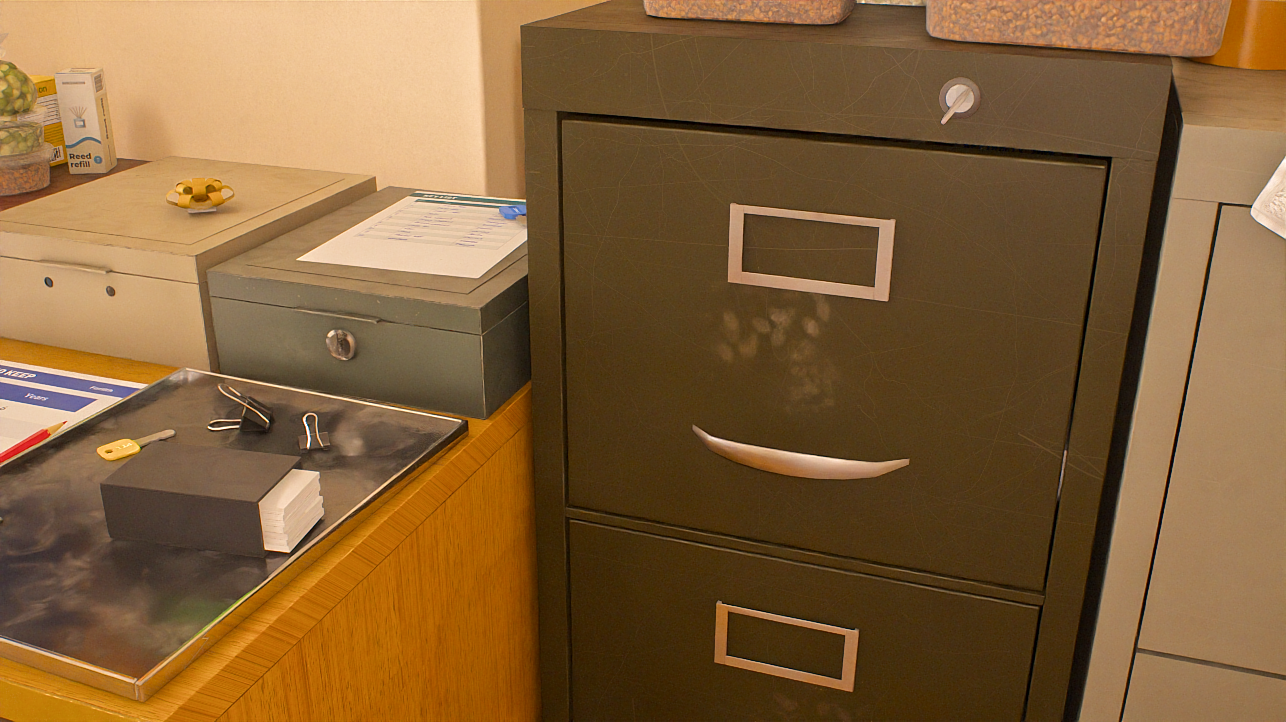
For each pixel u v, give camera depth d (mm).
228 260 928
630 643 961
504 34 1150
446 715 860
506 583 929
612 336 868
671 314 846
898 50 730
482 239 978
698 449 877
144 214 1004
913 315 788
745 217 802
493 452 875
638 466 899
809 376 828
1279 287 697
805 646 907
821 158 771
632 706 984
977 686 870
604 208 834
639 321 856
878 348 804
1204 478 751
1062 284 748
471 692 895
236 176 1121
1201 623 786
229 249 944
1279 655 776
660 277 839
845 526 860
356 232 993
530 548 965
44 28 1268
